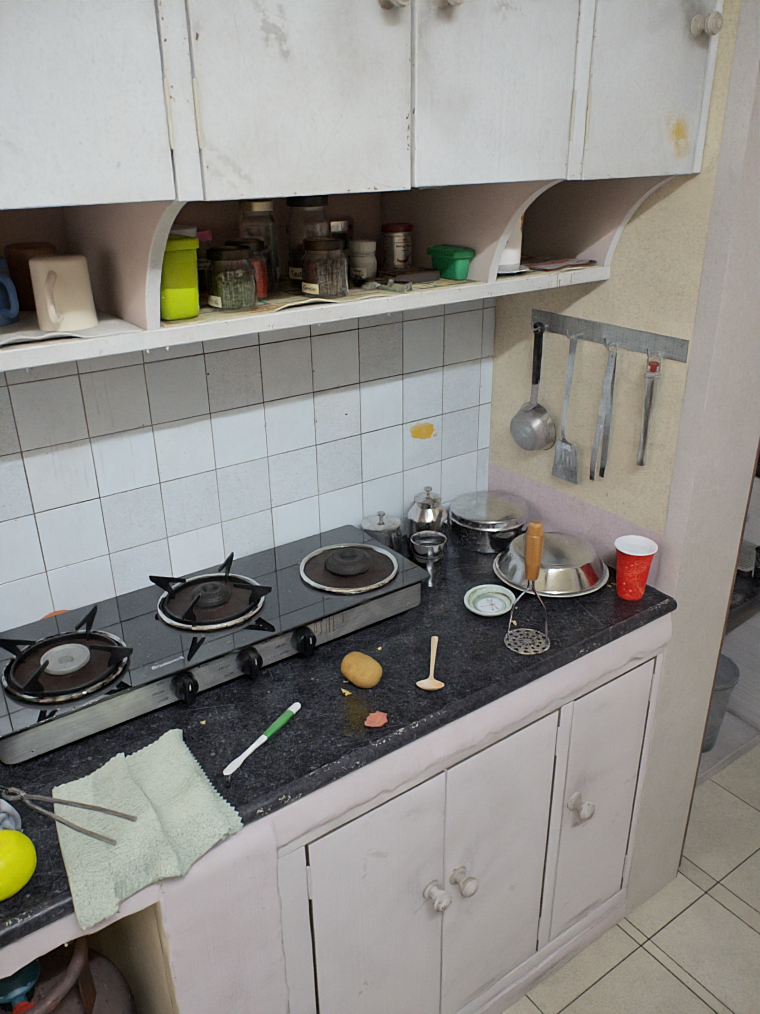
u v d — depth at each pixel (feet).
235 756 3.921
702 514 5.058
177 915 3.544
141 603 4.695
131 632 4.418
